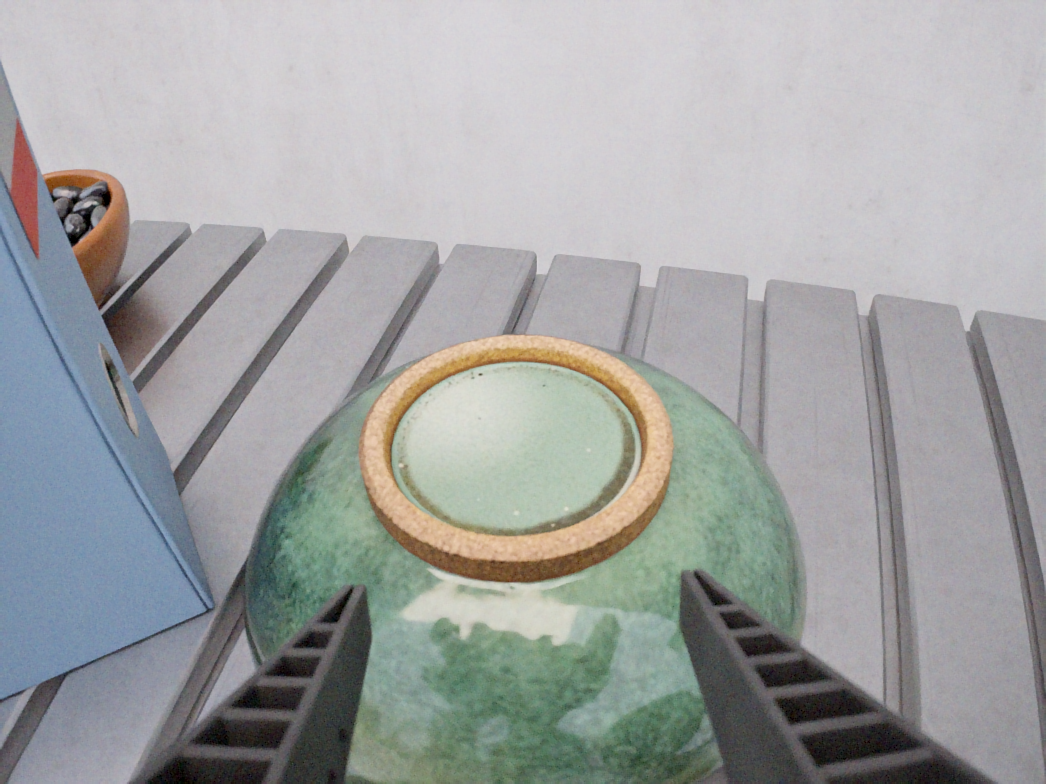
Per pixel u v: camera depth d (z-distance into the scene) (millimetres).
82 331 171
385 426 185
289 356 296
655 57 489
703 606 118
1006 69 437
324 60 530
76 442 158
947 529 220
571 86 514
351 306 318
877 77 465
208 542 231
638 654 157
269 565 187
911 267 556
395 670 158
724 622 116
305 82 544
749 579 174
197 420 271
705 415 207
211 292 337
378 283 329
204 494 245
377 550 169
